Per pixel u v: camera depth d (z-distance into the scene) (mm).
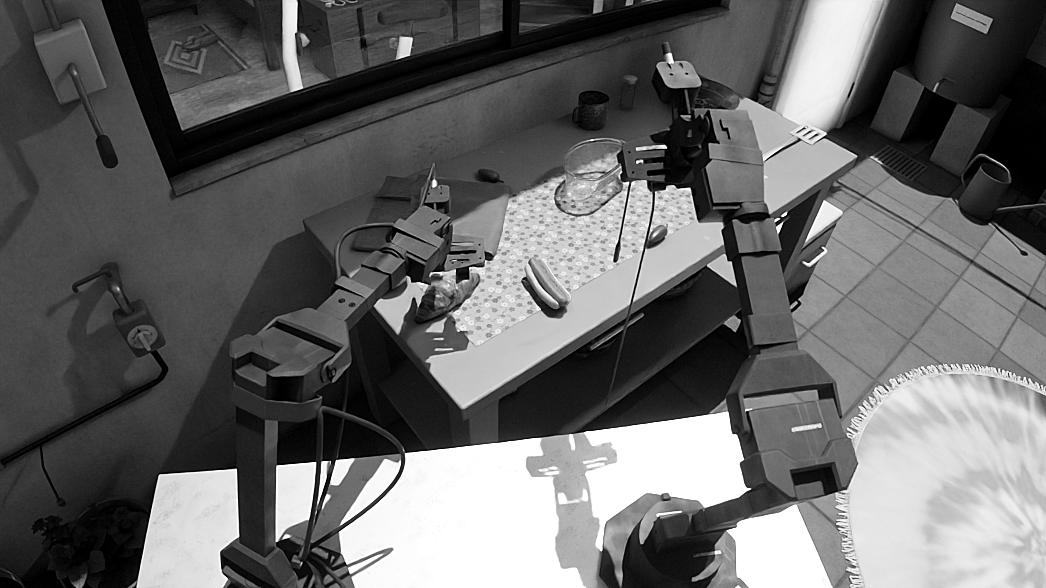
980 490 1635
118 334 1180
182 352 1321
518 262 1185
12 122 818
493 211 1274
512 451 970
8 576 1183
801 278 2186
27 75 796
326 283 1495
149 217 1084
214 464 1608
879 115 3164
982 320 2165
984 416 1833
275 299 1416
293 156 1220
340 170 1319
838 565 1495
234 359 595
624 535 863
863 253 2427
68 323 1085
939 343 2072
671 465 957
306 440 1741
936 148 2972
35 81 809
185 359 1338
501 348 1032
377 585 809
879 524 1573
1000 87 2634
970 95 2690
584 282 1150
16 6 729
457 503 903
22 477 1194
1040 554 1473
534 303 1108
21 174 873
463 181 1345
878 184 2819
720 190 542
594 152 1482
